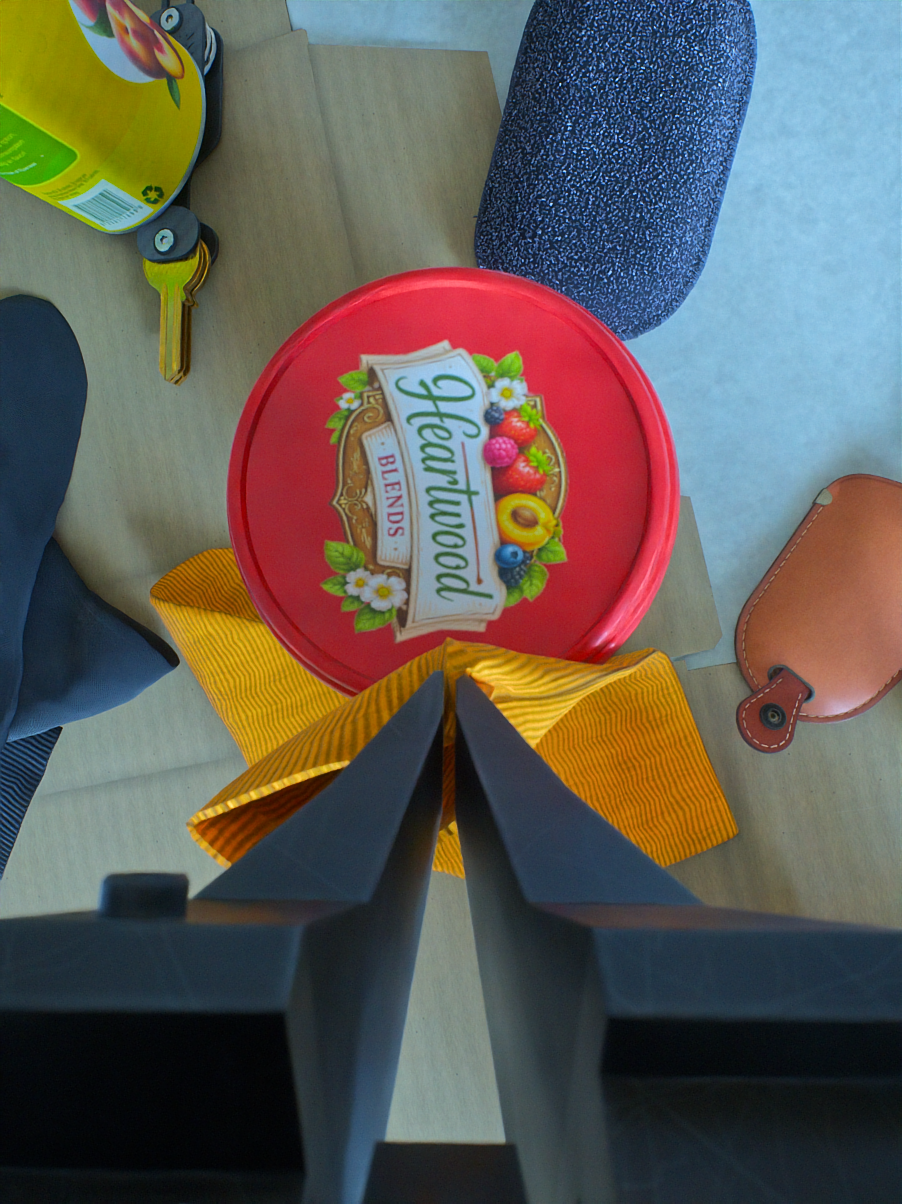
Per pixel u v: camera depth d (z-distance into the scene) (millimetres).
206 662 289
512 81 285
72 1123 50
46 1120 50
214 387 310
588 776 282
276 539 190
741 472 288
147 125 268
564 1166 61
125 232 303
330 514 188
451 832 123
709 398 290
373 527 187
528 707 138
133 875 53
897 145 284
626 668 178
